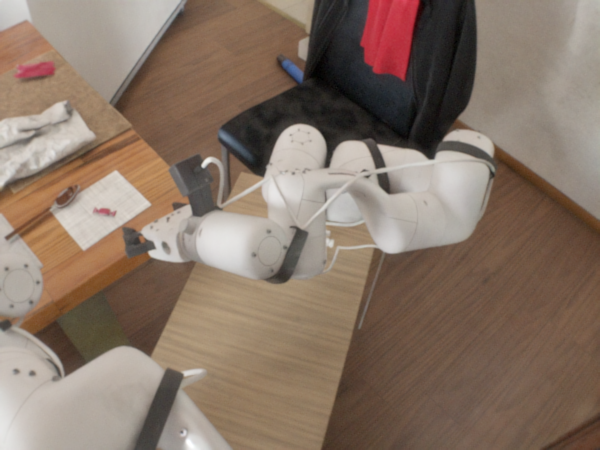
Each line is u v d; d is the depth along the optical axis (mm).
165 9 2468
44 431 315
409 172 900
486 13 1888
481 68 2049
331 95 1688
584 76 1710
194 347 1007
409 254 1890
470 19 1272
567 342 1687
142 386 358
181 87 2416
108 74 2049
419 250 1903
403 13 1329
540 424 1506
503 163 2208
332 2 1530
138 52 2282
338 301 1087
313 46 1664
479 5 1892
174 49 2607
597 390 1576
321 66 1719
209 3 2906
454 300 1778
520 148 2109
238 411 934
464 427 1501
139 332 1649
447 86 1430
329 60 1674
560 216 2038
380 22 1430
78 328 1041
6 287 529
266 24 2784
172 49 2606
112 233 962
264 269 606
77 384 349
